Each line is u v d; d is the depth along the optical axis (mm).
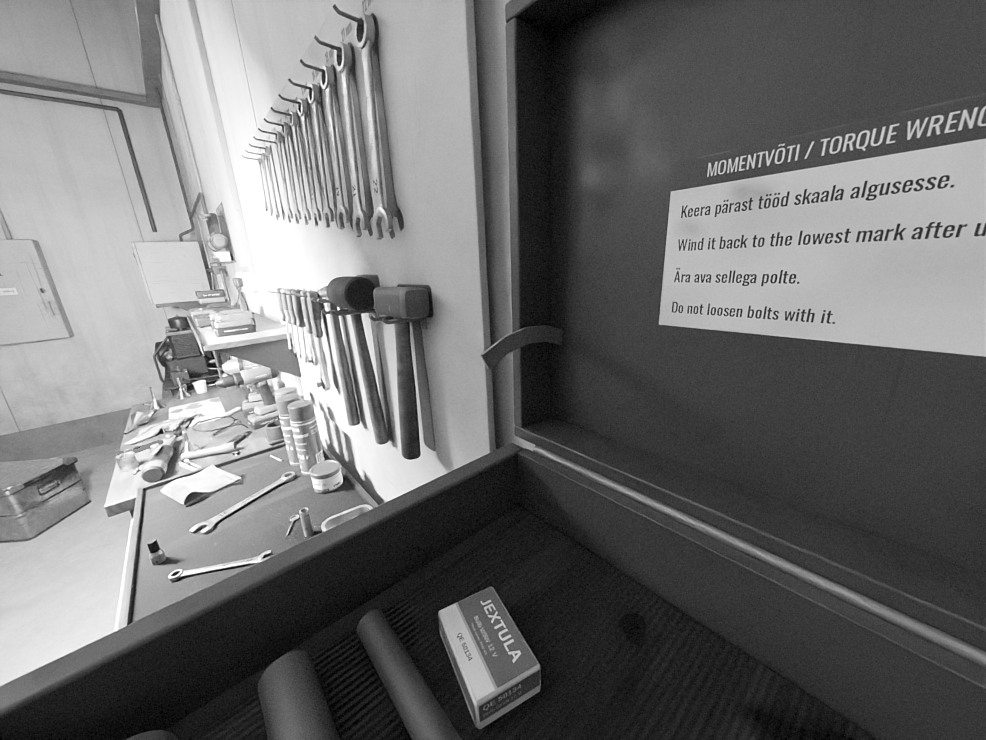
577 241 317
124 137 3187
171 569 746
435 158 435
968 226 163
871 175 182
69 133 2989
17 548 2171
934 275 173
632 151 267
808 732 184
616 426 327
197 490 977
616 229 288
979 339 167
